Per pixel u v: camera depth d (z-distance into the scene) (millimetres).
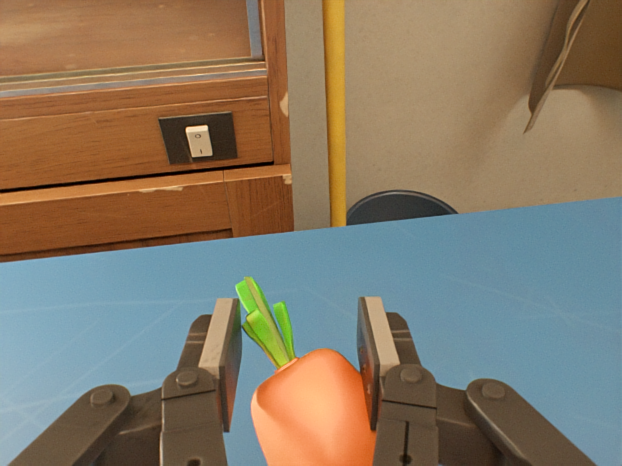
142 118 493
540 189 1205
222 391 136
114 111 483
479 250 433
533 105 913
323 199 1118
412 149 1059
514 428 112
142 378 354
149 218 558
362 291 404
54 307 395
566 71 968
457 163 1106
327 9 520
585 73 977
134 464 122
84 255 431
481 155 1101
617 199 476
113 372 357
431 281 411
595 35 927
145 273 417
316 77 910
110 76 475
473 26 889
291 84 912
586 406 339
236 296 401
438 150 1072
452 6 857
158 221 563
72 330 380
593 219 458
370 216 1132
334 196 699
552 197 1231
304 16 830
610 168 1192
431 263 424
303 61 885
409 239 442
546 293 402
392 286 408
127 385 350
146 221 560
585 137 1112
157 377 354
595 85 988
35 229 543
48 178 524
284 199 569
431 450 100
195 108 495
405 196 1113
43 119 478
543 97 826
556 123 1071
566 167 1167
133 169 533
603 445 321
